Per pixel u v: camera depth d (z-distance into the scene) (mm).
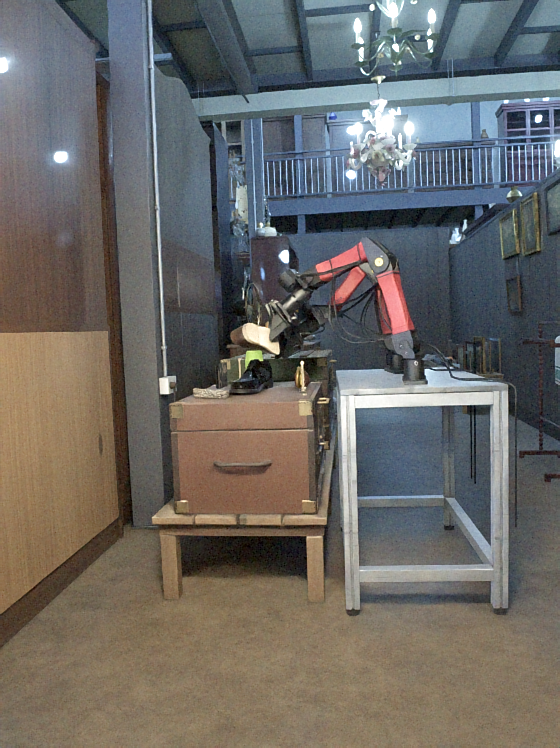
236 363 2752
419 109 14776
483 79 5356
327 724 1237
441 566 1705
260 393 2028
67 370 2023
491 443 1668
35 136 1839
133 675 1446
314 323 2230
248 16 4742
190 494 1828
